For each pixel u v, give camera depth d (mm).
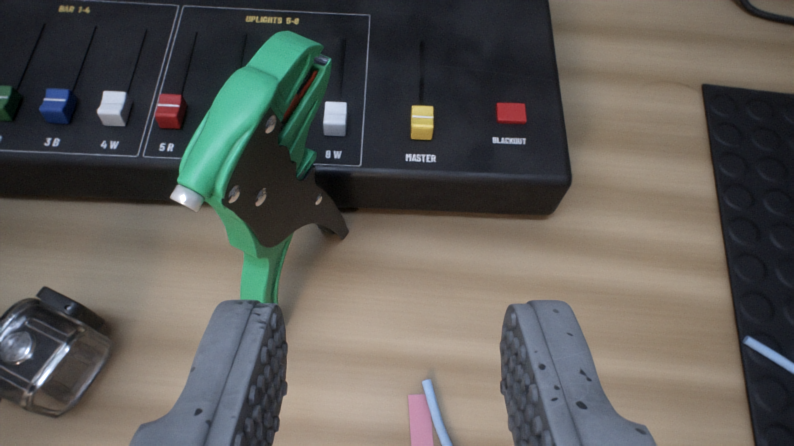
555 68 356
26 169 319
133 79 339
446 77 348
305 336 322
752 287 343
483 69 352
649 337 329
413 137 323
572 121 399
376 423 302
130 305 327
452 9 375
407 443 298
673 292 343
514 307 98
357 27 365
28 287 330
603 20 445
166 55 348
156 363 312
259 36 358
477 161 321
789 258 353
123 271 336
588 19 445
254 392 82
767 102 409
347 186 326
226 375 83
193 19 362
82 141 317
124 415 300
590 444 71
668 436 305
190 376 84
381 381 312
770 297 340
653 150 390
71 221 350
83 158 313
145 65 344
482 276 343
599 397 79
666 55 430
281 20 365
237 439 75
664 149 391
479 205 342
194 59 347
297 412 303
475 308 333
